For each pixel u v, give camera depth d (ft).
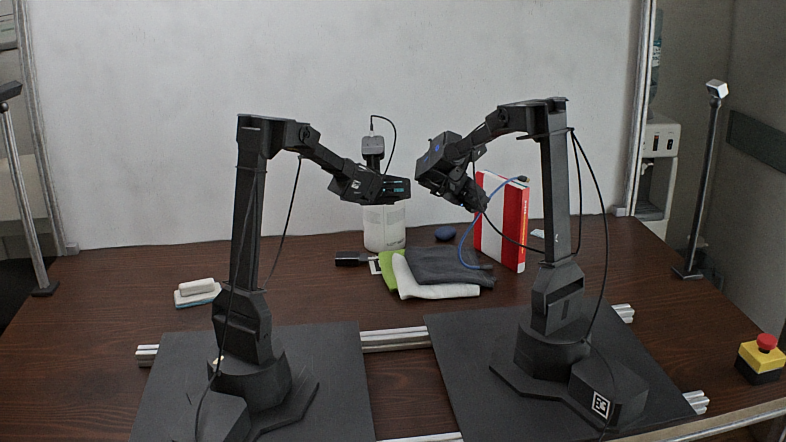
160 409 2.928
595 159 5.280
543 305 2.984
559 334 3.071
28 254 6.848
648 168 6.627
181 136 4.700
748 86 6.698
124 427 2.941
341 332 3.607
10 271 5.827
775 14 5.961
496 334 3.553
